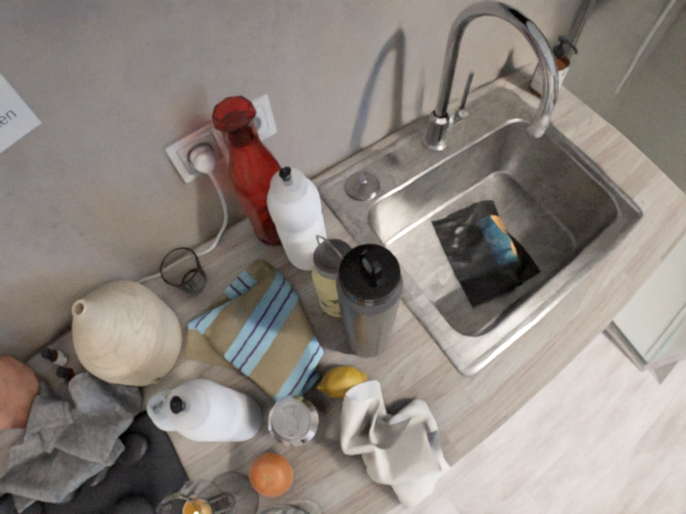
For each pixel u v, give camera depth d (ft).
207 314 2.114
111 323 1.631
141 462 1.787
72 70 1.173
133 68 1.331
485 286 2.707
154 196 1.909
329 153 2.516
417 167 2.534
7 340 1.903
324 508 1.704
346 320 1.537
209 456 1.833
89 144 1.451
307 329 2.054
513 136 2.831
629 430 4.209
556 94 1.533
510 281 2.589
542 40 1.417
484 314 2.651
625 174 2.449
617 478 3.964
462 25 1.739
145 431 1.869
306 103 2.052
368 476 1.763
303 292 2.207
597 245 2.215
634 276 2.115
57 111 1.248
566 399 4.489
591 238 2.592
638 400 4.363
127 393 1.959
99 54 1.198
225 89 1.682
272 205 1.718
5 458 1.808
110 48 1.209
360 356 2.031
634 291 2.074
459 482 4.176
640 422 4.233
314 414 1.557
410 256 2.878
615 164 2.491
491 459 4.262
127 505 1.592
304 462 1.808
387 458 1.664
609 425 4.274
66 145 1.380
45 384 1.939
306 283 2.230
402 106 2.567
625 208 2.319
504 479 4.139
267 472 1.642
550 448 4.243
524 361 1.958
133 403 1.935
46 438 1.703
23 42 0.986
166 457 1.812
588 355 4.708
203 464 1.815
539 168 2.847
